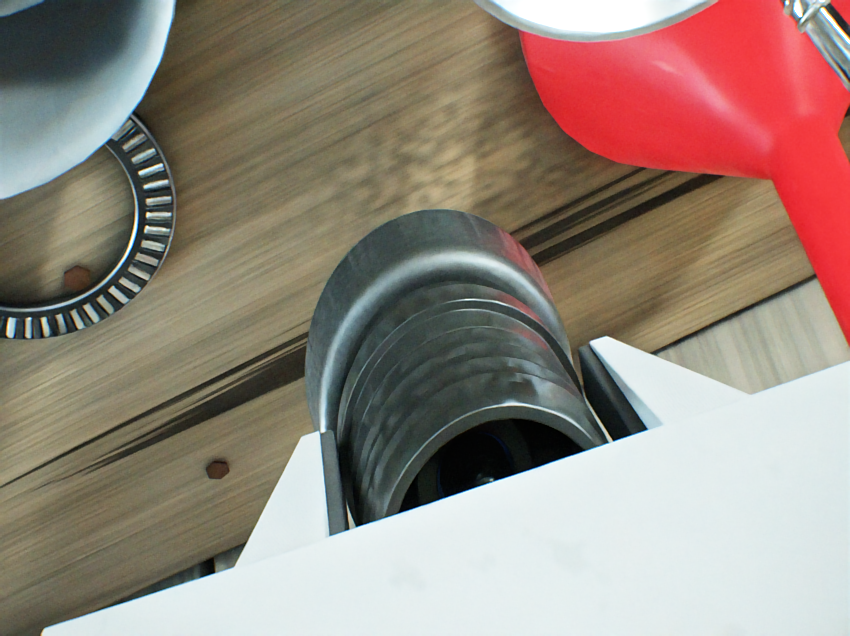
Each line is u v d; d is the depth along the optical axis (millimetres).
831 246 303
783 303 486
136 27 293
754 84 322
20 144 303
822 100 322
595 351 186
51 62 315
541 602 73
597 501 81
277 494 168
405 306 186
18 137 304
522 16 222
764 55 321
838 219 304
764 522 73
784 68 320
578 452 178
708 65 327
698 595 69
